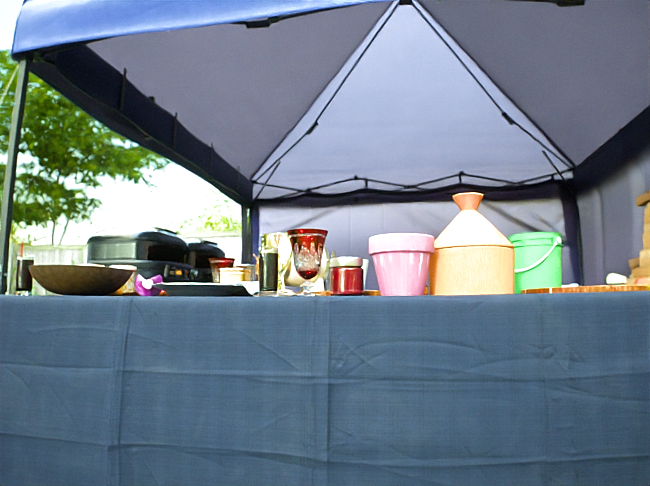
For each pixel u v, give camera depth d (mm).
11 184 1718
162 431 945
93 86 2156
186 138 3149
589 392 845
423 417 879
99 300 1027
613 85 2883
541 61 3031
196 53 2644
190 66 2719
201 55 2684
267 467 907
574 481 819
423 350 904
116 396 960
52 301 1043
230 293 1148
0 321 1049
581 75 2945
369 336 925
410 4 3191
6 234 1692
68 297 1046
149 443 943
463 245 1047
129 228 2791
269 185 4730
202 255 3516
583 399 844
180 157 3381
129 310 1007
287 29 2856
